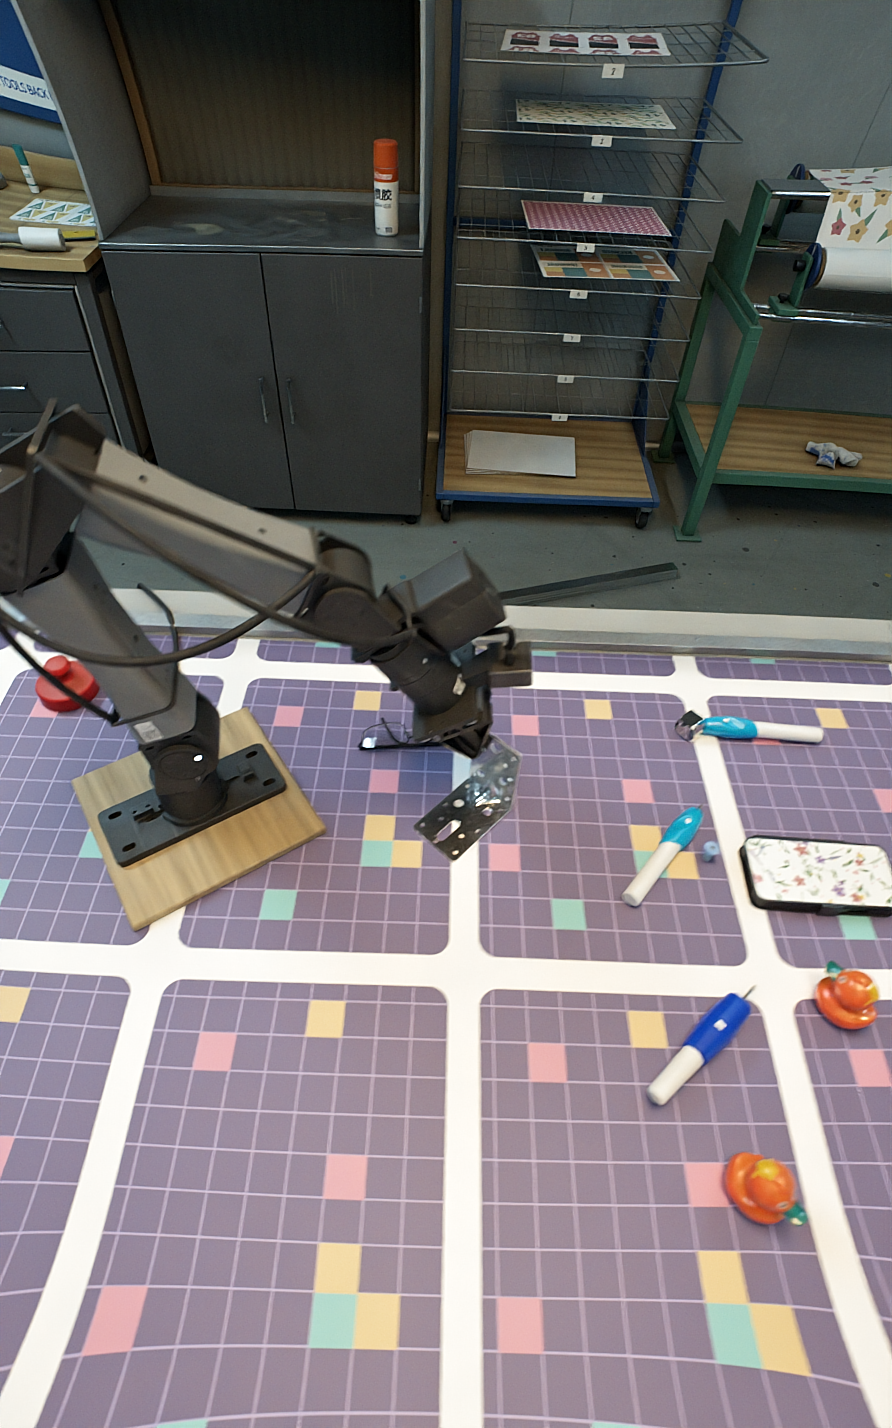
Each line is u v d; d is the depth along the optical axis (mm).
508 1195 594
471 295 2664
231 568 552
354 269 2015
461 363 2854
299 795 824
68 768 850
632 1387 520
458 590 617
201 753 696
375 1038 670
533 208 2214
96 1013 674
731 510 2822
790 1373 532
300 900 754
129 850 761
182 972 702
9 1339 529
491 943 733
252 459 2463
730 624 1059
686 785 869
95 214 1927
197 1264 554
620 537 2684
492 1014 688
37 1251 556
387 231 2032
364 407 2320
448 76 2183
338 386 2270
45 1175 587
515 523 2718
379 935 733
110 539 516
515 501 2612
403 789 849
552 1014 691
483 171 2363
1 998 677
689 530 2672
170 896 740
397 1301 545
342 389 2277
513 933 740
